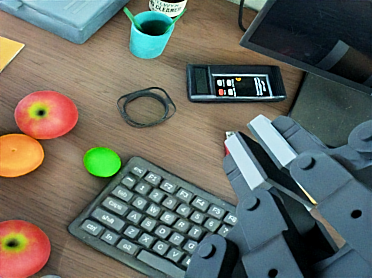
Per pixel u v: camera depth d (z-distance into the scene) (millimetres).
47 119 465
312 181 108
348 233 82
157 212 451
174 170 512
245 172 131
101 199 453
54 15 571
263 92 598
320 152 116
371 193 88
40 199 451
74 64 590
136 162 491
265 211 109
